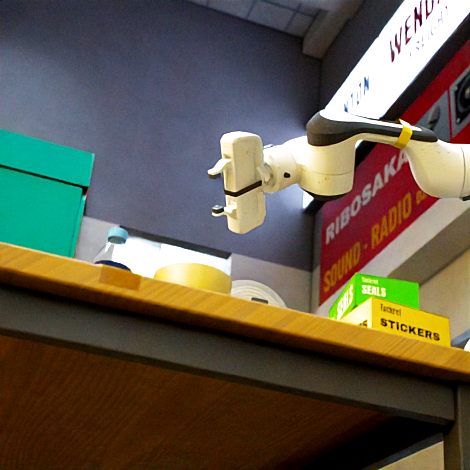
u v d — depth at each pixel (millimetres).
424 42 8218
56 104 9990
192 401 1167
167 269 973
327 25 11280
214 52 11241
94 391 1165
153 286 899
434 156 1615
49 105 9950
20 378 1144
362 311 1068
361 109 9442
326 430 1231
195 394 1139
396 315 1058
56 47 10378
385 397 973
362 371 979
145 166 10019
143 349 897
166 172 10083
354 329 962
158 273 983
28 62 10130
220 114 10784
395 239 7311
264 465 1436
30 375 1129
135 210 9691
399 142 1605
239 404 1160
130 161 9978
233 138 1554
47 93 10018
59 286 873
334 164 1605
